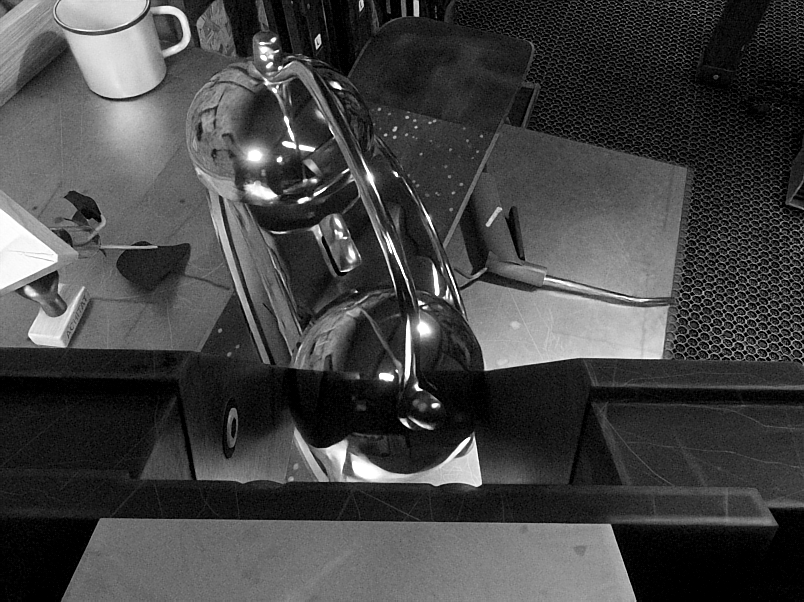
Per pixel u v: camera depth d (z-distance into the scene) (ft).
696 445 0.214
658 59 7.510
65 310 1.675
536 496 0.179
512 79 1.613
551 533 0.169
